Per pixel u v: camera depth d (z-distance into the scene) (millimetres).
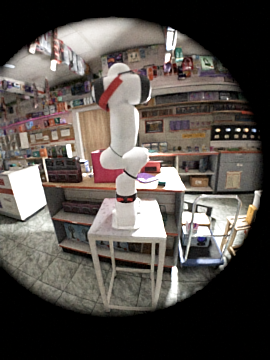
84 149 3771
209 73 1816
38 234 1844
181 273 1114
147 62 2155
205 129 2536
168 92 2509
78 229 1444
